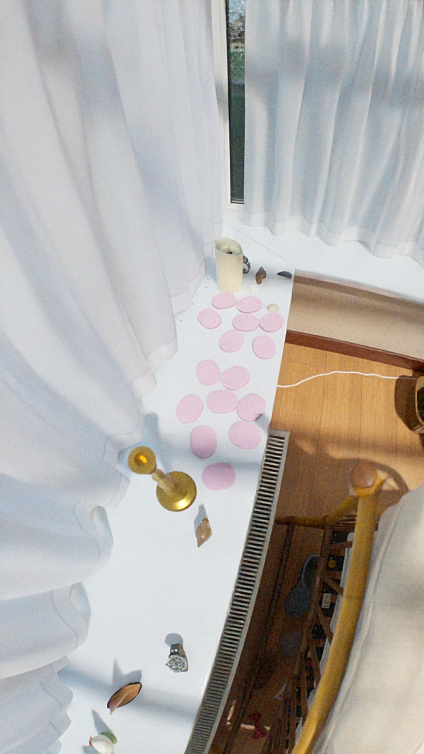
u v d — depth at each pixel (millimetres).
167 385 871
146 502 717
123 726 411
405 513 319
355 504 477
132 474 751
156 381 878
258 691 800
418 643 220
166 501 701
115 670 501
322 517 872
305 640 663
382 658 230
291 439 1314
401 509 333
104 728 400
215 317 972
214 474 740
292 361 1501
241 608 669
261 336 932
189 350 925
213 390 860
